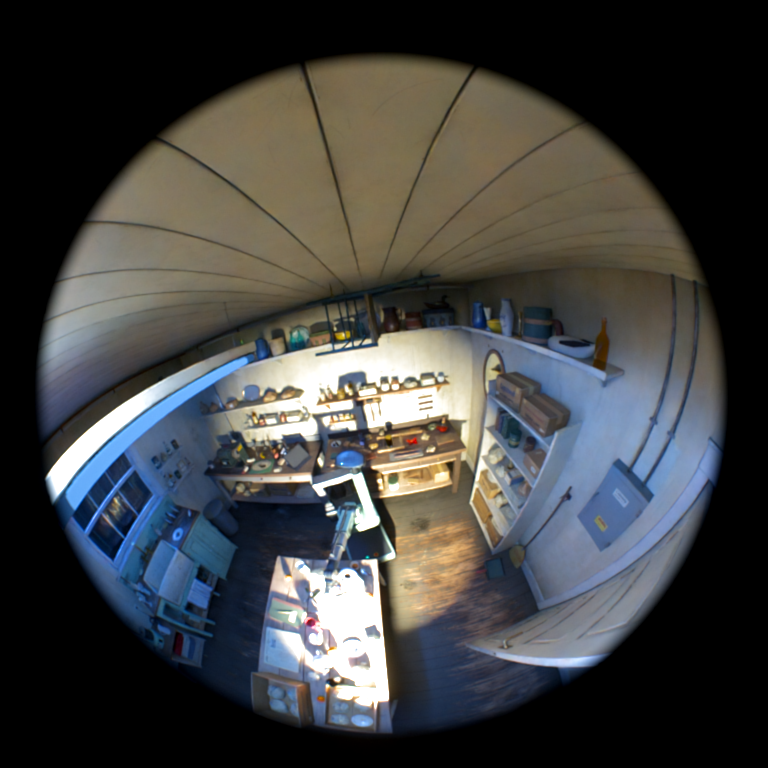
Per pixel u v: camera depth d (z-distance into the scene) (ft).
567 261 1.781
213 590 3.336
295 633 1.927
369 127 0.243
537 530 3.874
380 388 8.072
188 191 0.215
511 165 0.366
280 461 7.509
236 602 3.418
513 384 4.121
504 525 4.697
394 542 6.546
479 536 5.958
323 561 3.981
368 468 7.052
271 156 0.285
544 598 2.407
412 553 5.972
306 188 0.606
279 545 6.502
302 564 3.707
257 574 4.963
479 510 6.578
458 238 1.712
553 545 3.010
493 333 4.390
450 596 4.057
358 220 1.160
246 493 8.385
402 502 8.375
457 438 7.611
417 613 3.704
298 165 0.403
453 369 7.982
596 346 1.815
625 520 1.030
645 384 1.121
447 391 8.378
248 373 7.460
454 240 1.792
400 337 7.342
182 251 0.600
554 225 0.862
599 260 1.175
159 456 4.726
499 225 1.200
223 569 4.478
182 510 4.535
